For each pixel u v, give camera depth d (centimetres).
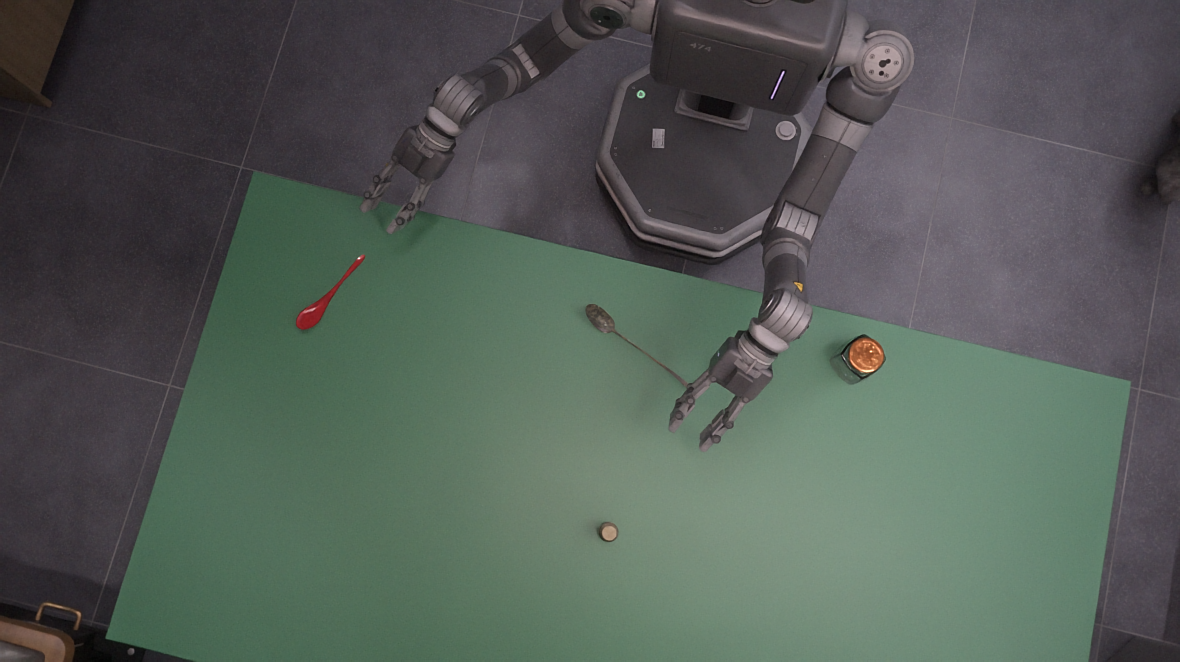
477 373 178.2
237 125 260.6
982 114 261.5
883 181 258.3
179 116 261.0
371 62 263.7
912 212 256.9
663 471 175.3
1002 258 254.8
